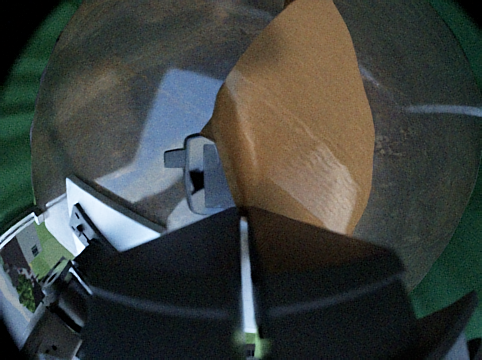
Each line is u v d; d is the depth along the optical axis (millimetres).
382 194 196
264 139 111
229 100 90
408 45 99
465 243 223
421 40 84
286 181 128
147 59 110
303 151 111
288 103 92
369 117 96
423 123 154
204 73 129
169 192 175
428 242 264
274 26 57
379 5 70
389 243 237
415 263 289
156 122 144
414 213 218
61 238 191
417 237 246
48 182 139
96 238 163
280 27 57
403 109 148
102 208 157
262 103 94
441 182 199
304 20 52
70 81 84
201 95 138
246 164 115
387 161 177
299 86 83
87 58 79
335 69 73
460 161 182
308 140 106
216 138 78
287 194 134
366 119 96
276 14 101
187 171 139
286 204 139
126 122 137
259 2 91
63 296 62
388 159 176
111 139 142
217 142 77
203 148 132
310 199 133
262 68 77
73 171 145
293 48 66
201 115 147
